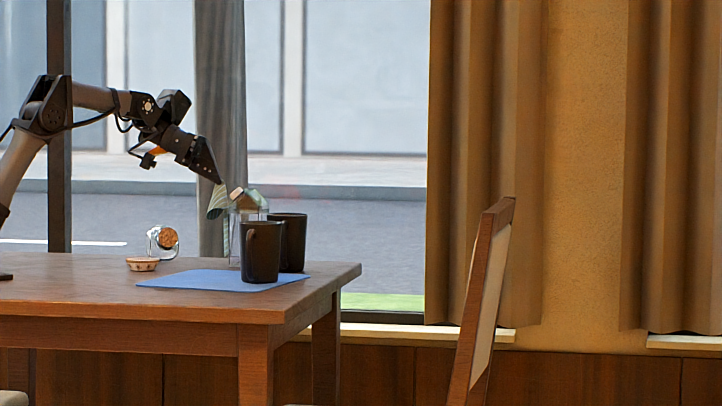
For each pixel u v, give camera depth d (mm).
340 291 4513
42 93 4325
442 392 4757
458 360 3869
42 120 4232
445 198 4675
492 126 4636
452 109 4652
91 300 3835
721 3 4423
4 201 4208
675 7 4450
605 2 4572
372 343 4792
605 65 4589
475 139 4592
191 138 4413
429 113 4597
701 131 4500
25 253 4682
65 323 3877
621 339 4657
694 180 4539
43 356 4975
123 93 4377
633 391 4655
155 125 4455
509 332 4736
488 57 4603
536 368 4700
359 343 4799
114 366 4936
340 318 4525
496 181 4646
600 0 4574
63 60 4974
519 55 4540
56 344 3887
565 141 4630
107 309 3802
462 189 4610
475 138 4592
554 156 4640
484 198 4643
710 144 4467
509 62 4552
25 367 4659
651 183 4552
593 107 4607
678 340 4623
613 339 4661
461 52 4599
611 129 4603
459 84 4617
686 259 4573
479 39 4568
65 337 3881
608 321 4658
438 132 4626
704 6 4470
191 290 3999
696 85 4515
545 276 4679
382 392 4791
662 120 4491
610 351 4666
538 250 4647
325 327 4485
